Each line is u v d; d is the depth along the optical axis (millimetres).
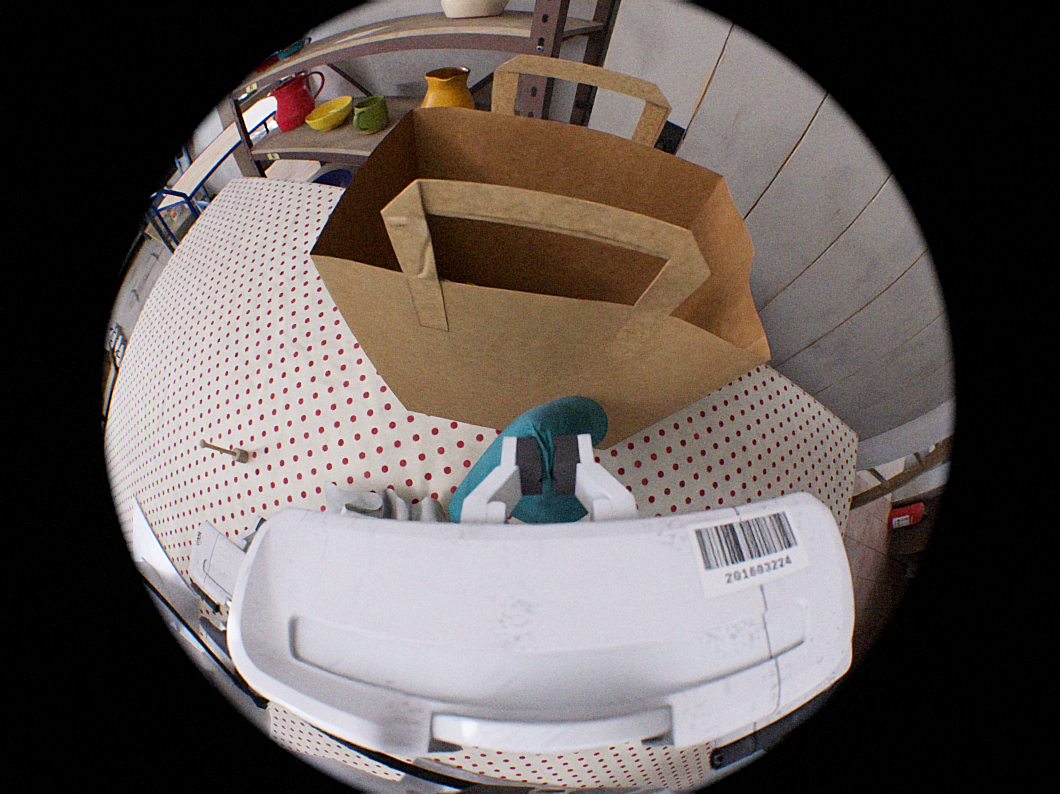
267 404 428
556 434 148
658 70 298
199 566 196
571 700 57
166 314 447
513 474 125
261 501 387
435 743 57
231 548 229
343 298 196
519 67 161
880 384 504
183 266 486
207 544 217
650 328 176
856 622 1109
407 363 282
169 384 408
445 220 343
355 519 98
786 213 397
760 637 60
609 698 56
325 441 425
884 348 431
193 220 1562
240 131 520
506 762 298
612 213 102
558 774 290
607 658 65
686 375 208
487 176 277
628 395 262
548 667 65
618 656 65
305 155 649
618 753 311
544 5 214
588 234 115
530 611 75
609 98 386
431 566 86
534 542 91
